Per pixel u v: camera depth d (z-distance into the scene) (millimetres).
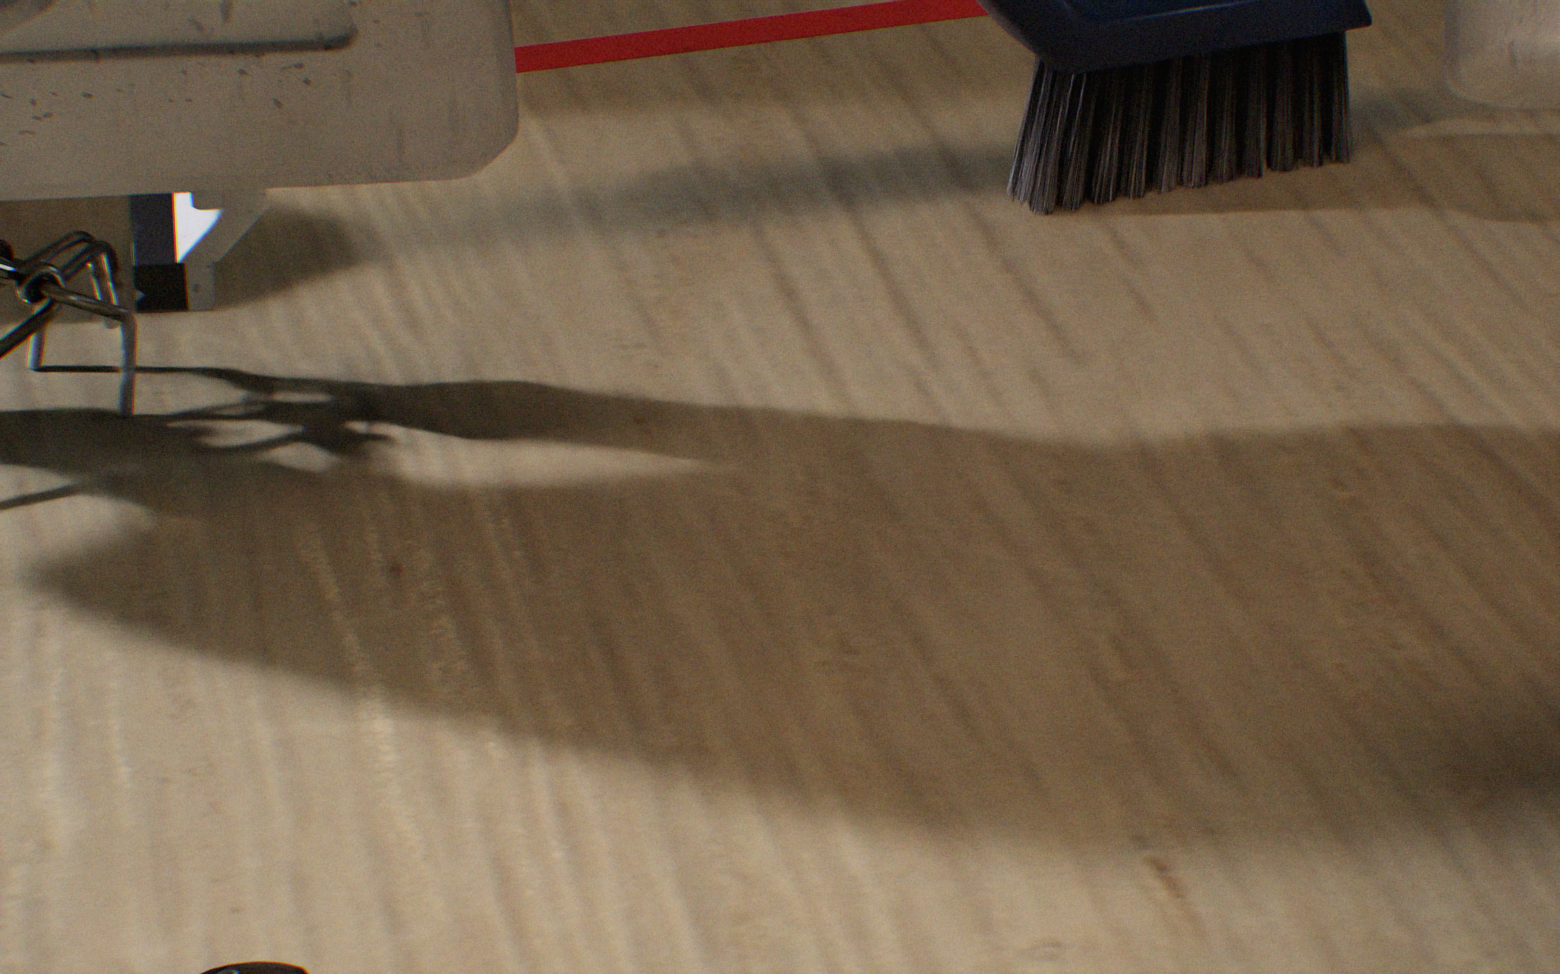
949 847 644
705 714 679
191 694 682
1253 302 825
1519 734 677
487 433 768
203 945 617
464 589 715
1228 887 635
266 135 714
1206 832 649
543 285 826
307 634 700
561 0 967
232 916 624
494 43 704
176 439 764
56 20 686
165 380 786
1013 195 870
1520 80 551
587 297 822
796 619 707
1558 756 671
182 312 813
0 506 739
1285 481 756
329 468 754
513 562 724
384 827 647
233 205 740
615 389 785
